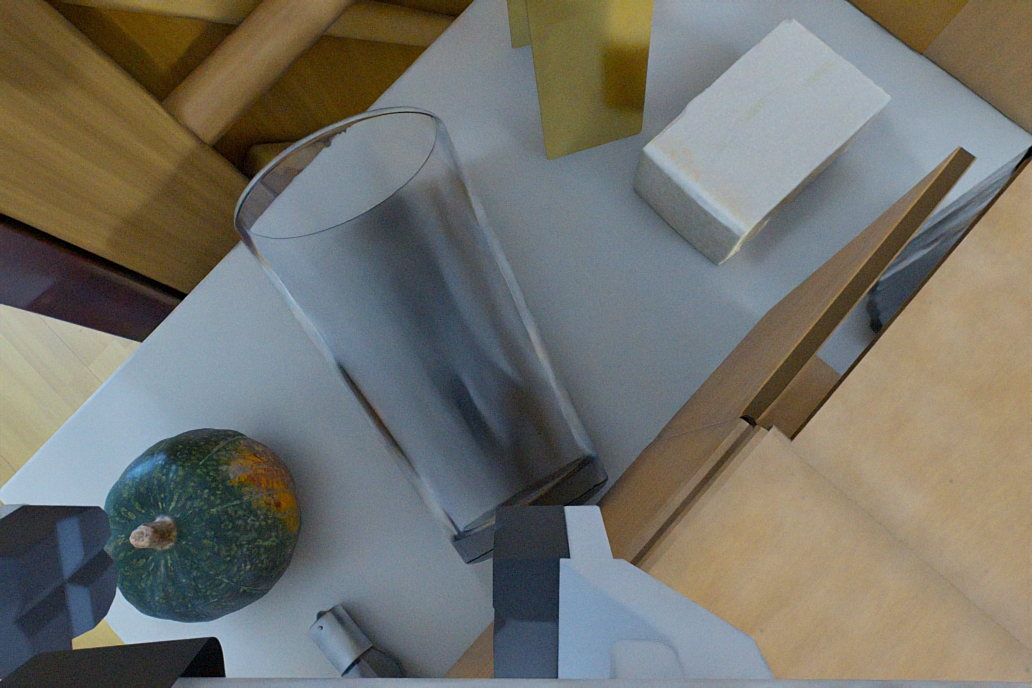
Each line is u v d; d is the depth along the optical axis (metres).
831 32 0.299
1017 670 0.106
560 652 0.081
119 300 0.333
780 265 0.282
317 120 0.449
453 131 0.305
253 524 0.239
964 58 0.277
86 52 0.236
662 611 0.067
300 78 0.409
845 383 0.116
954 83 0.290
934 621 0.108
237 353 0.295
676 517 0.120
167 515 0.236
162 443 0.255
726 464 0.116
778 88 0.256
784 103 0.254
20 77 0.224
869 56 0.295
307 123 0.443
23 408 1.088
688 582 0.112
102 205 0.287
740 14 0.304
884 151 0.287
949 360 0.115
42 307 0.297
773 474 0.114
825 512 0.112
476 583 0.270
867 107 0.250
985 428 0.112
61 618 0.088
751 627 0.110
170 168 0.302
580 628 0.077
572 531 0.086
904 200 0.143
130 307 0.342
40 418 1.083
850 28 0.298
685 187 0.253
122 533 0.238
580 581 0.075
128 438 0.293
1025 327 0.115
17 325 1.115
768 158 0.250
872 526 0.111
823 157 0.248
